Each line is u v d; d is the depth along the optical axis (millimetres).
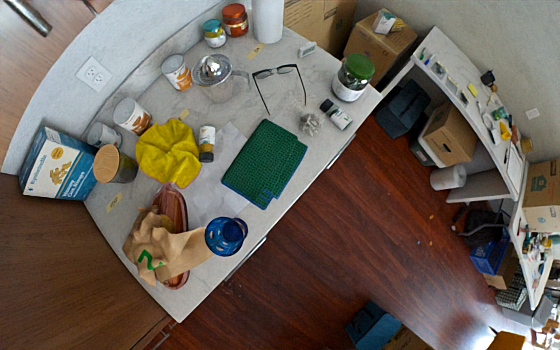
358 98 593
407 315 1370
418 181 1496
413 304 1381
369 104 592
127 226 544
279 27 550
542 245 677
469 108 751
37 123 291
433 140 1196
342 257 1430
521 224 723
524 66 442
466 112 750
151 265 444
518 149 723
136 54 463
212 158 540
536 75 388
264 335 1358
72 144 391
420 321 1359
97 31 294
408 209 1470
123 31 362
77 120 428
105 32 317
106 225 543
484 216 1250
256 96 589
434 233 1449
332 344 1348
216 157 568
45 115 306
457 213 1438
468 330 1318
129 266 530
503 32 433
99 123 468
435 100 1351
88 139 464
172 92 591
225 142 573
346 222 1458
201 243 515
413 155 1519
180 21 492
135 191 556
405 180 1495
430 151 1269
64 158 373
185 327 1352
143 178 561
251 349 1340
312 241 1442
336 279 1412
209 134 534
